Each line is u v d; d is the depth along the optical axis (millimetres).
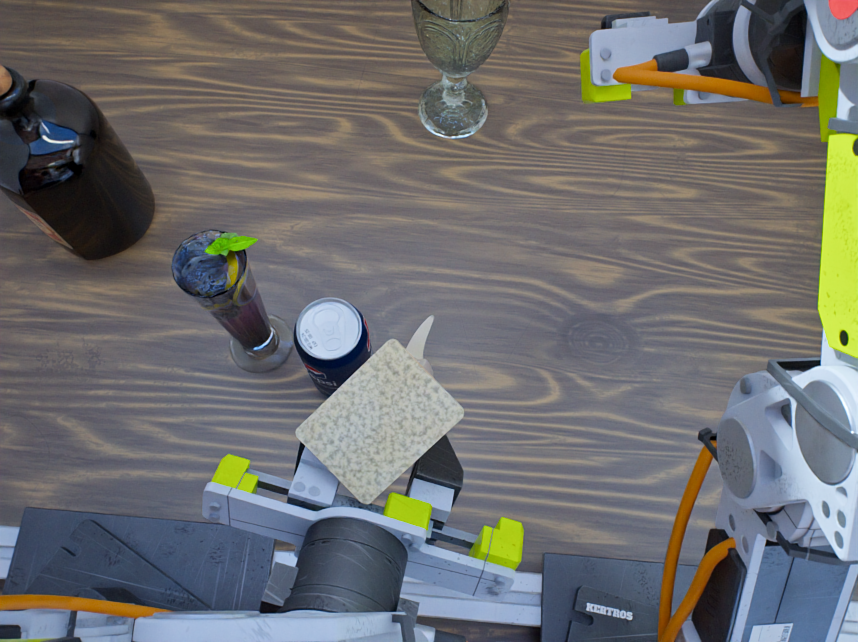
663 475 649
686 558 625
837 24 237
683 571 577
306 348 559
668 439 660
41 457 645
